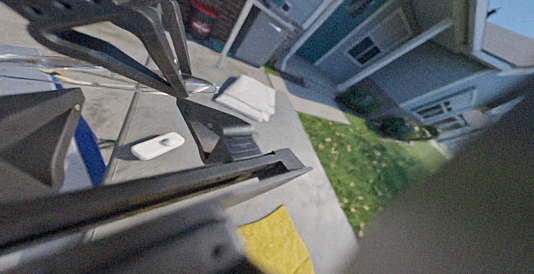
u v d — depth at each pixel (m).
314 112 2.710
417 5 3.191
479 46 3.004
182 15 1.976
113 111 0.935
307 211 0.426
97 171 0.591
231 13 2.045
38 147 0.064
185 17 2.002
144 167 0.280
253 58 2.274
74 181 0.252
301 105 2.577
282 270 0.299
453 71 3.613
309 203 0.448
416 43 3.053
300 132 0.668
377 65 3.528
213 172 0.063
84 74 0.971
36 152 0.062
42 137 0.066
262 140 0.501
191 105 0.101
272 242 0.319
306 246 0.362
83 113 0.845
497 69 2.928
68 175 0.253
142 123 0.324
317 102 3.128
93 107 0.889
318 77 3.885
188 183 0.055
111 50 0.085
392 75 4.593
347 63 4.770
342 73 5.197
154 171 0.284
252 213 0.338
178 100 0.117
